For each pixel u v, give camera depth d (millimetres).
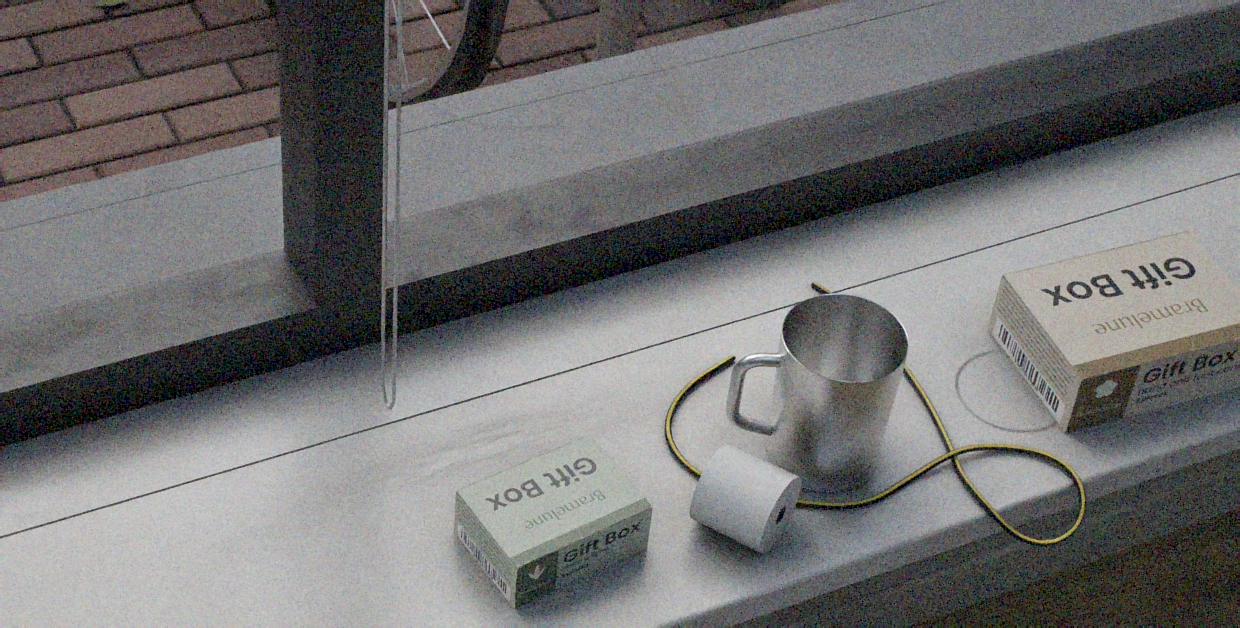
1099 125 1972
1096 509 2255
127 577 1549
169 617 1527
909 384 1749
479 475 1643
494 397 1701
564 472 1591
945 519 1651
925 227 1884
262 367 1693
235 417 1663
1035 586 2276
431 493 1627
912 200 1907
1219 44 2015
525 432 1678
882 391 1592
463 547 1593
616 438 1681
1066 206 1919
